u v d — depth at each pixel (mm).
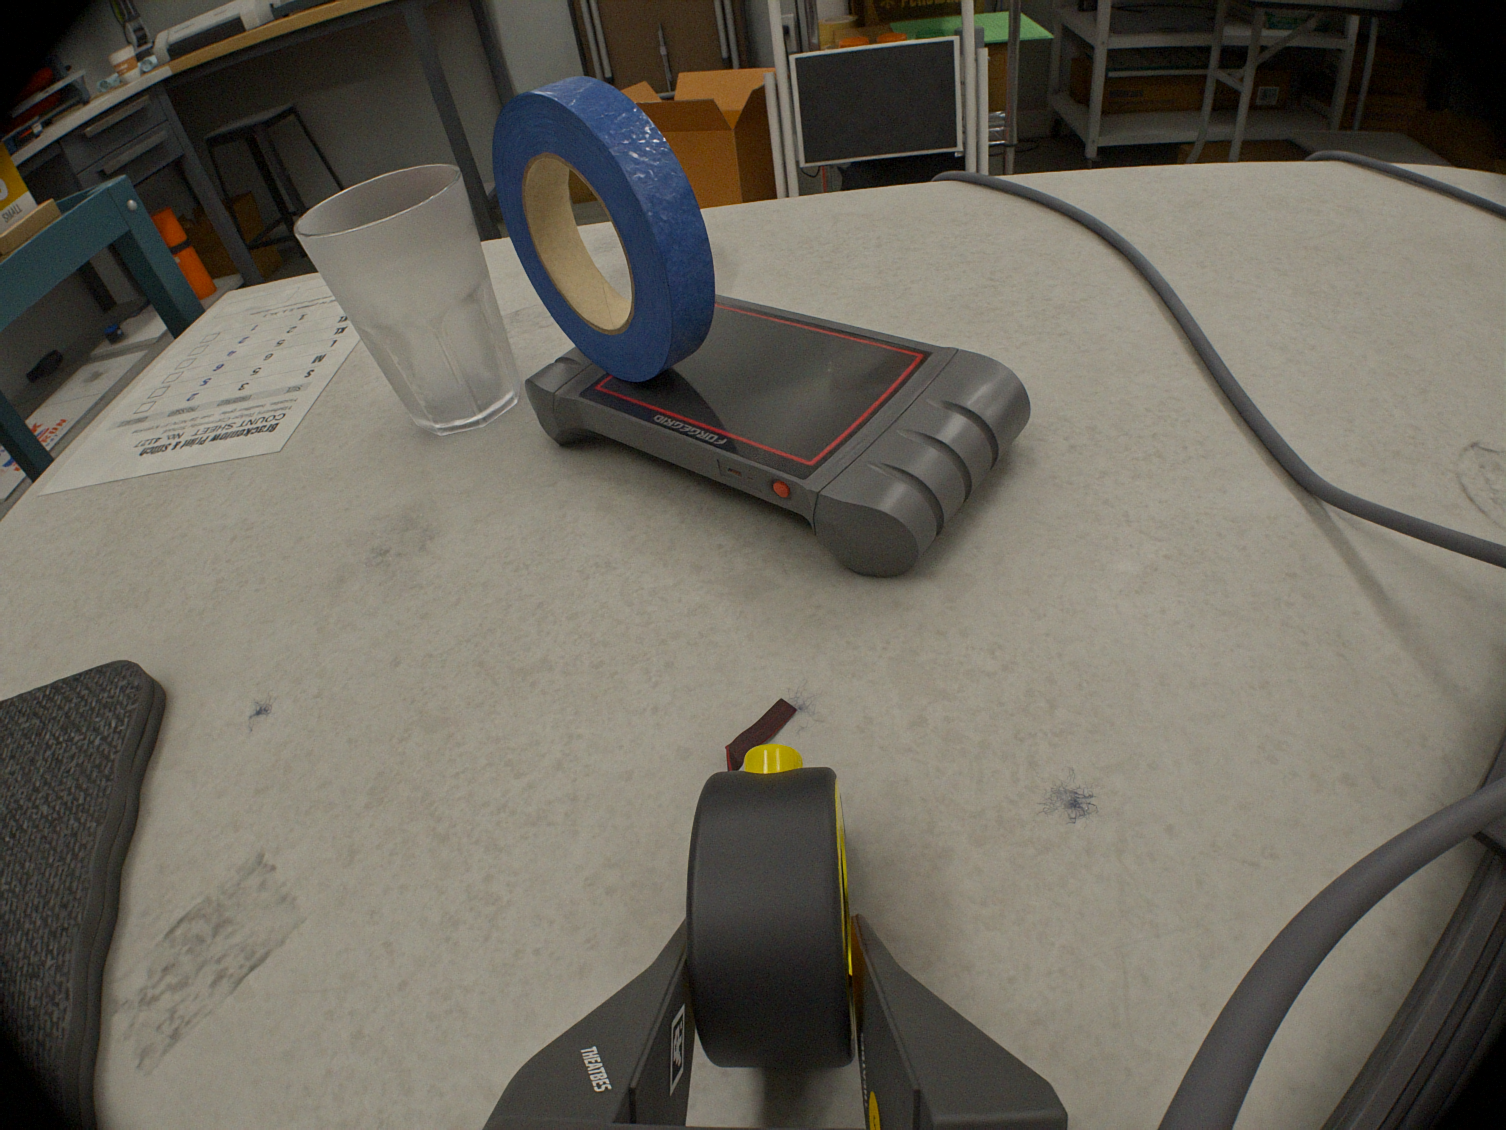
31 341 2311
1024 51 2555
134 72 1938
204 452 464
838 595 300
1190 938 195
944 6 1785
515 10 2549
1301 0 1161
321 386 498
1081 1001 190
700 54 2567
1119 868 212
